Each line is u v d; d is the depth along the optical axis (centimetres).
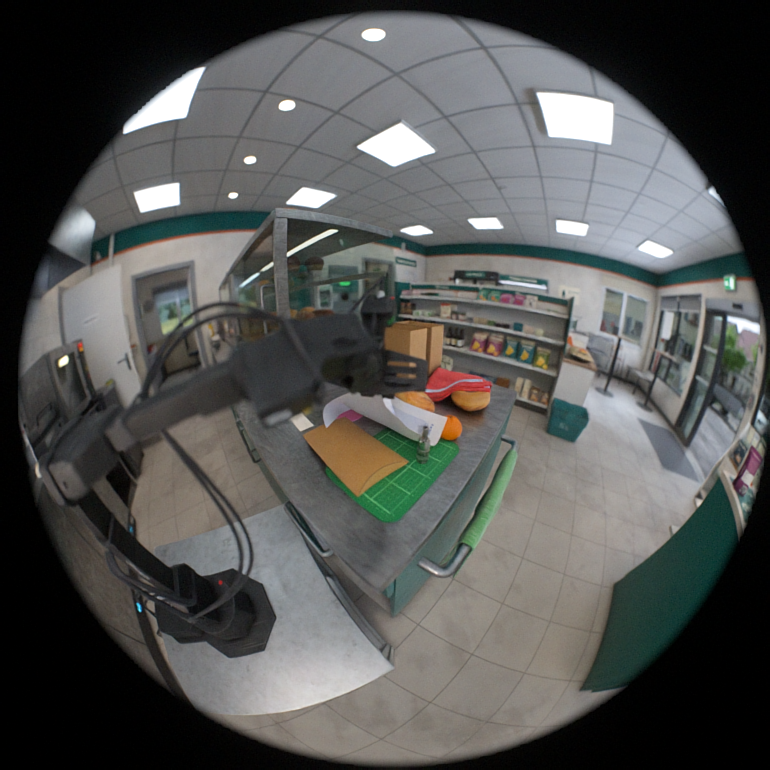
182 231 145.6
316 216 43.7
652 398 222.6
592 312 344.2
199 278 198.6
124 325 88.5
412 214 318.7
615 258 246.5
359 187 209.9
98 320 57.9
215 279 219.3
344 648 17.8
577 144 48.8
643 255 159.6
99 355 67.4
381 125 88.2
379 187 213.2
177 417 9.8
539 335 199.6
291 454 39.9
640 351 276.6
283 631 18.4
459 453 41.3
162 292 272.2
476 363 294.1
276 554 34.1
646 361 264.4
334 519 27.4
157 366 11.0
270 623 18.8
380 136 101.7
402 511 29.0
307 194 203.8
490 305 251.1
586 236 222.7
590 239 226.2
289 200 209.8
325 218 45.9
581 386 171.7
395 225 386.9
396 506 29.9
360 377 20.9
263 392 12.4
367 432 48.1
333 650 17.1
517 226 295.9
